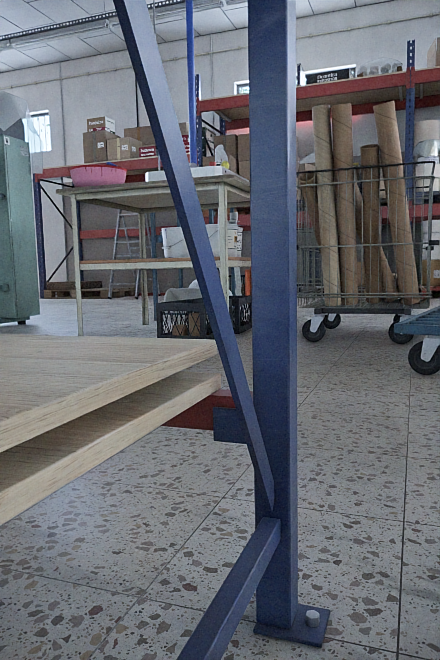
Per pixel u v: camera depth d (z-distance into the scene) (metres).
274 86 0.508
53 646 0.564
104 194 3.022
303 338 3.011
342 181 2.636
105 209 9.304
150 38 0.282
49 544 0.777
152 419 0.449
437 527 0.803
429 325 1.845
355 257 2.768
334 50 7.700
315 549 0.747
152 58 0.284
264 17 0.503
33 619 0.609
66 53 8.905
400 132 7.534
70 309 5.859
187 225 0.335
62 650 0.557
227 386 1.808
